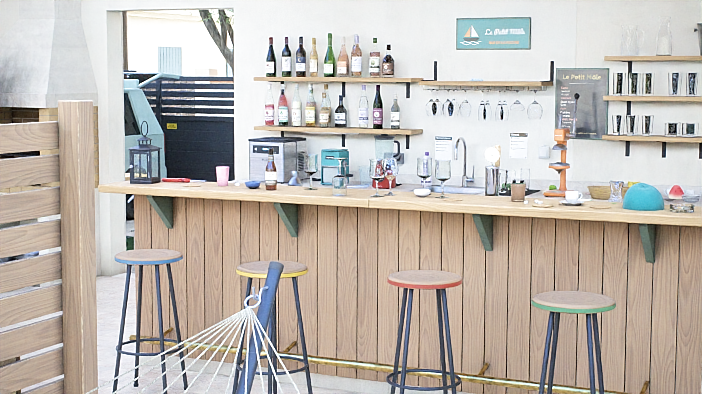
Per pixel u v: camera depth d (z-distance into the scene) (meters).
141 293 6.356
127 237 10.613
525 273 5.887
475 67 8.407
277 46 9.062
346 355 6.354
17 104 9.340
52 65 9.362
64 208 3.800
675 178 7.891
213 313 6.687
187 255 6.724
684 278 5.561
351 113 8.851
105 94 9.780
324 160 8.506
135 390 6.398
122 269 10.069
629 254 5.659
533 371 5.917
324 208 6.327
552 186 8.084
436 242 6.073
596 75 8.033
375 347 6.276
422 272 5.684
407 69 8.628
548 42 8.168
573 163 8.174
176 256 6.158
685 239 5.542
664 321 5.619
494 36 8.310
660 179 7.934
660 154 7.918
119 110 9.924
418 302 6.147
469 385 6.069
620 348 5.720
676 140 7.631
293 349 6.489
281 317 6.502
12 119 10.113
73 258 3.803
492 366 6.007
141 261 6.053
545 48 8.181
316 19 8.901
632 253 5.652
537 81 8.102
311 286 6.405
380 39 8.696
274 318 6.008
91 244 3.837
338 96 8.883
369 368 6.110
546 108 8.217
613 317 5.720
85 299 3.822
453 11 8.438
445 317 5.514
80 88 9.617
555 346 5.186
